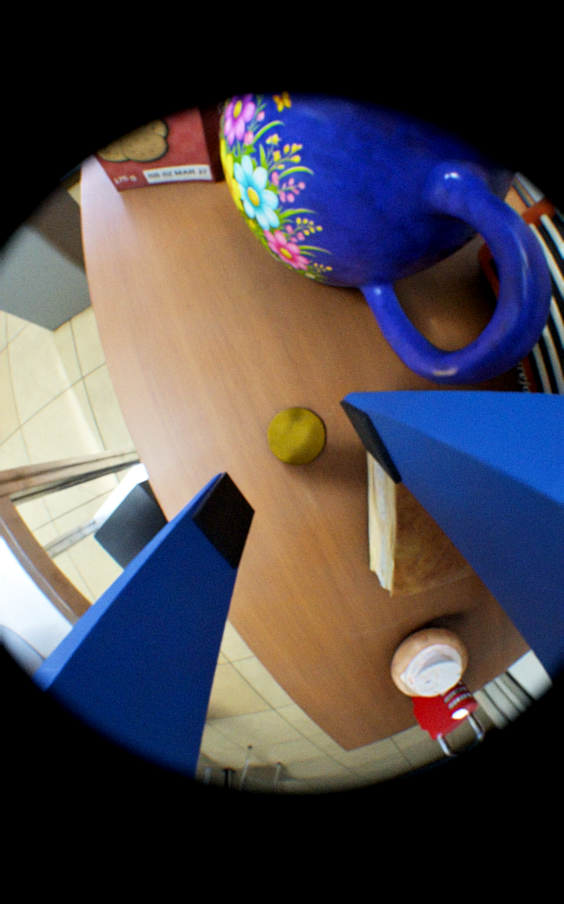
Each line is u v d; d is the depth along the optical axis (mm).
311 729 1099
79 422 915
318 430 128
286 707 1069
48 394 892
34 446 899
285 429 127
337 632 139
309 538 133
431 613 143
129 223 114
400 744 1192
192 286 121
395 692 147
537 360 105
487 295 133
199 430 126
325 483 132
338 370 129
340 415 131
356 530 135
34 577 194
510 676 682
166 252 119
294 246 76
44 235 410
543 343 98
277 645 137
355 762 1179
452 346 133
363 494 134
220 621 51
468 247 131
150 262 118
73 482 403
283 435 127
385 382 132
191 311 122
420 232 55
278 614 135
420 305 130
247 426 128
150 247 117
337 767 1173
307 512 133
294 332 127
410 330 89
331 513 133
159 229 117
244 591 133
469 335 134
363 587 138
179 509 128
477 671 154
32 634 189
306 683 140
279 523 132
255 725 1069
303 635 137
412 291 130
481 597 146
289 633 136
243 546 76
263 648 136
